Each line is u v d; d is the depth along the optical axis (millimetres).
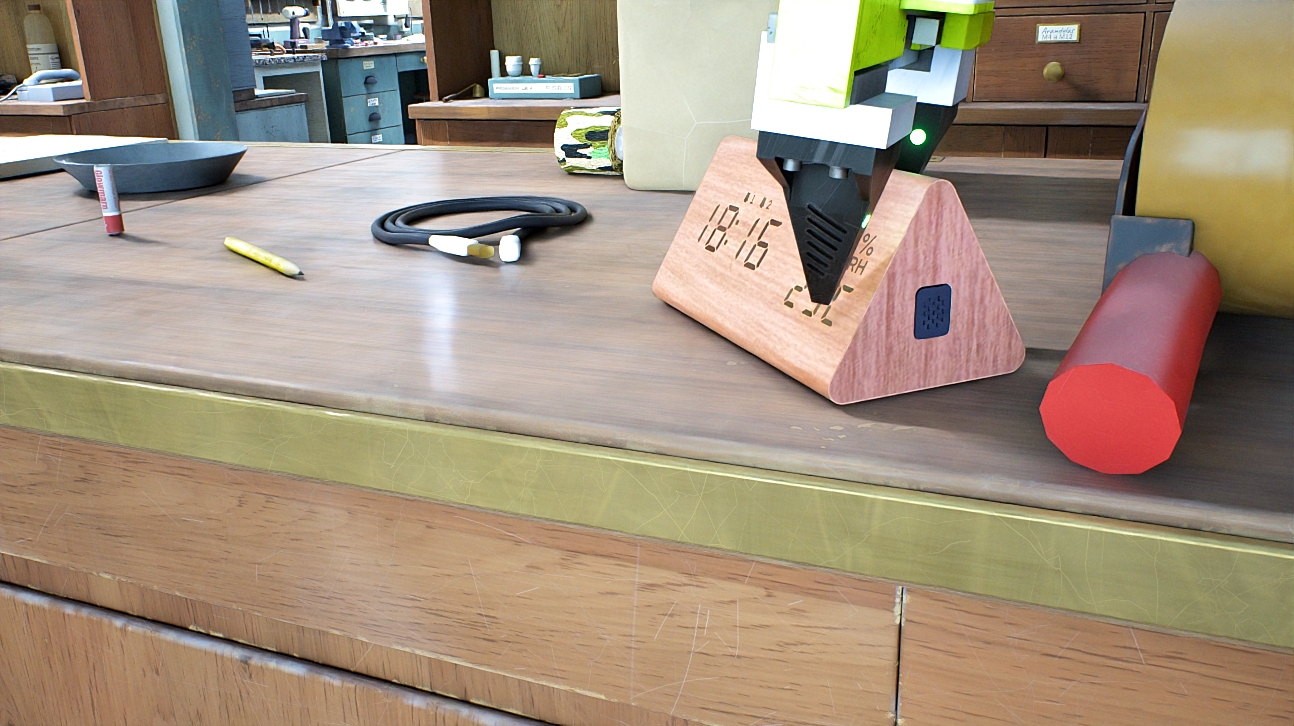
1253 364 376
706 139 749
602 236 625
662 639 380
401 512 412
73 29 2758
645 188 775
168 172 829
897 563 307
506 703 446
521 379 388
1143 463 288
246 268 577
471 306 486
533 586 396
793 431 332
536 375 391
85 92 2809
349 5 6003
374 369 405
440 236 589
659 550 368
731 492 322
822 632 352
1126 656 313
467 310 480
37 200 829
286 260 559
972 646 332
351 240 639
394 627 433
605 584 382
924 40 344
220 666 501
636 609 380
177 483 459
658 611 377
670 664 382
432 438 363
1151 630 291
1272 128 317
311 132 5354
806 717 365
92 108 2816
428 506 405
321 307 494
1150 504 280
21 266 602
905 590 336
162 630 514
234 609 498
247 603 465
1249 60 323
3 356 452
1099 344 290
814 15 278
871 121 297
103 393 424
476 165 932
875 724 355
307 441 387
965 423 333
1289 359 380
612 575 380
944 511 296
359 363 412
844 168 305
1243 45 326
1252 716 304
